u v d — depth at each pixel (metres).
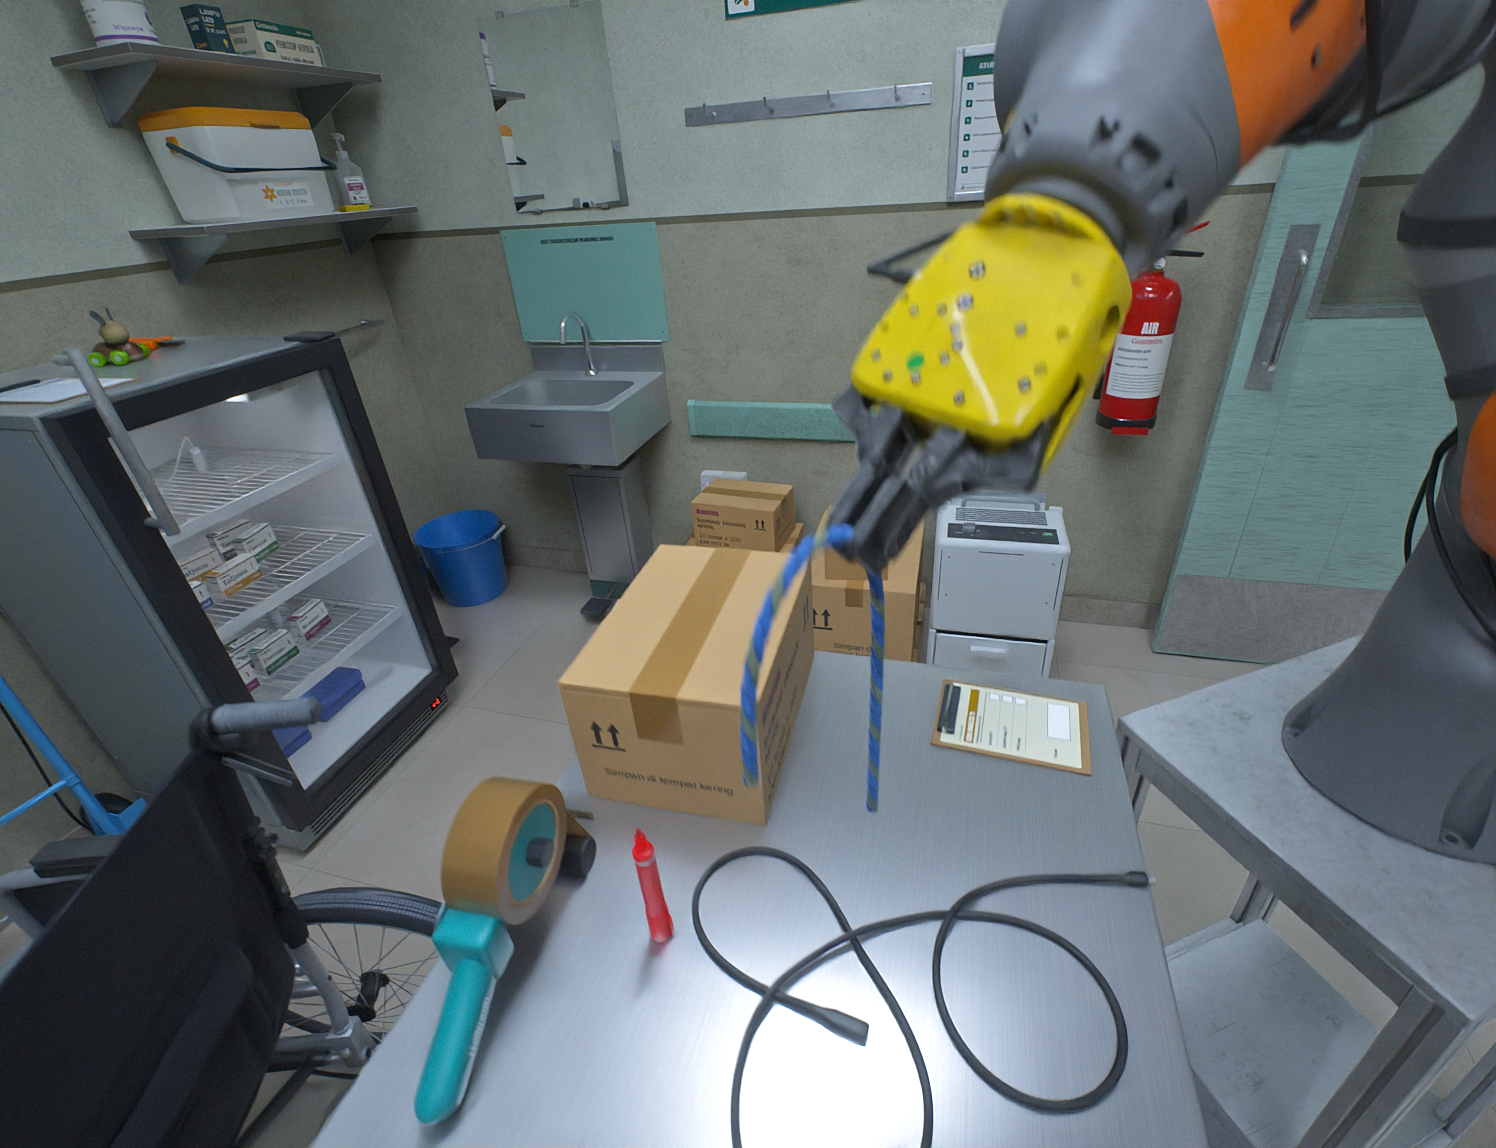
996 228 0.321
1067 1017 0.519
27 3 1.488
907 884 0.625
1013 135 0.316
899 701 0.839
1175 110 0.283
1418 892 0.638
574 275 2.246
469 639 2.492
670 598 0.781
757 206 1.993
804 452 2.329
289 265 2.124
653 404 2.256
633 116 1.968
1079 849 0.644
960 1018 0.524
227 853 0.814
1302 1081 0.962
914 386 0.314
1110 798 0.692
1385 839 0.688
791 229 1.997
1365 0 0.290
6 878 0.897
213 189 1.714
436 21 1.993
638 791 0.714
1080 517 2.170
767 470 2.402
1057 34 0.322
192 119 1.635
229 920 0.814
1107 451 2.050
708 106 1.899
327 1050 1.089
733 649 0.691
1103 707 0.805
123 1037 0.654
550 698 2.177
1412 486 1.744
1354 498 1.794
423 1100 0.473
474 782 1.886
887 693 0.853
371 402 2.460
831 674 0.892
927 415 0.311
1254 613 2.016
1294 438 1.765
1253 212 1.680
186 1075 0.714
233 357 1.477
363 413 1.709
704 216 2.047
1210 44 0.280
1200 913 1.432
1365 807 0.704
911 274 0.364
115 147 1.676
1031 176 0.313
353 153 2.262
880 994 0.543
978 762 0.745
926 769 0.742
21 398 1.242
